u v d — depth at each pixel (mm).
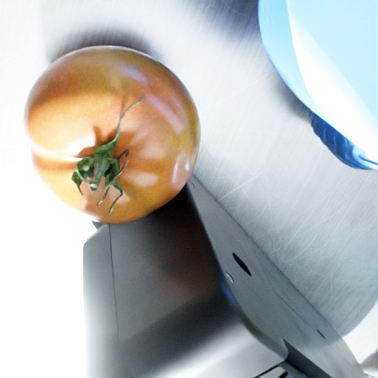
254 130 221
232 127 217
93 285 182
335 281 315
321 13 92
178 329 135
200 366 134
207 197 216
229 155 226
